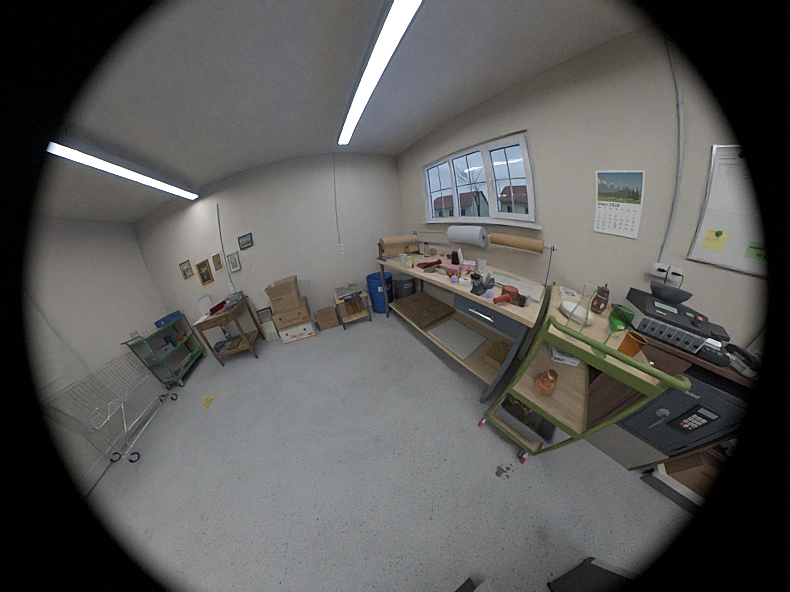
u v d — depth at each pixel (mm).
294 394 937
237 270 1244
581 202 301
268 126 449
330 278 2119
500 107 367
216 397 512
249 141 474
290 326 1587
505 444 409
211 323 796
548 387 326
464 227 1239
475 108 527
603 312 238
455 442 558
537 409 289
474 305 785
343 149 1401
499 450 390
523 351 1011
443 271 1094
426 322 1535
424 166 1561
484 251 1282
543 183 495
